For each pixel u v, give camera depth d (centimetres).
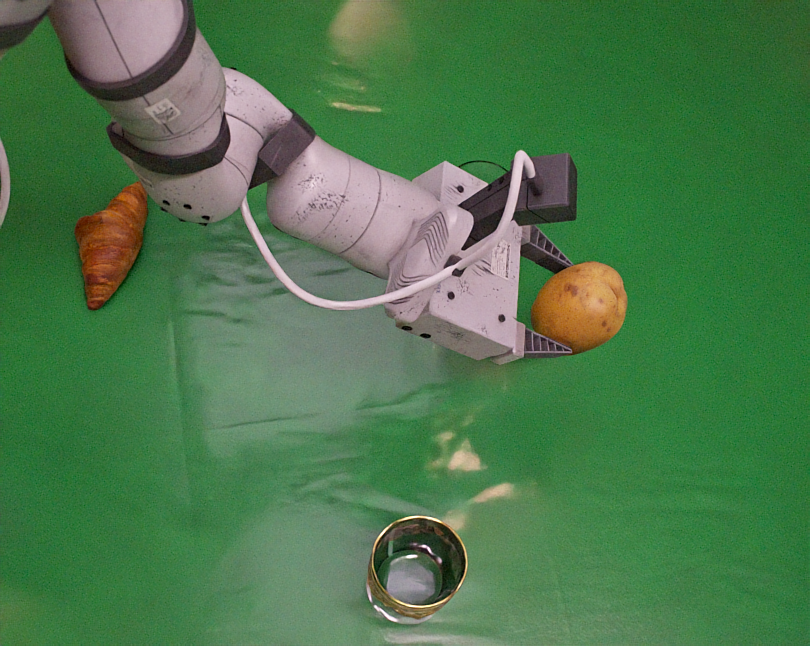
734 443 93.4
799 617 84.7
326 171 64.0
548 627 83.3
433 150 108.3
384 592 74.7
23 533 83.7
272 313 96.8
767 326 100.4
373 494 88.4
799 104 117.7
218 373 93.2
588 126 112.0
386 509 87.8
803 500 90.7
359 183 65.3
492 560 86.1
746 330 100.0
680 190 108.5
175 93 49.4
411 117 110.4
